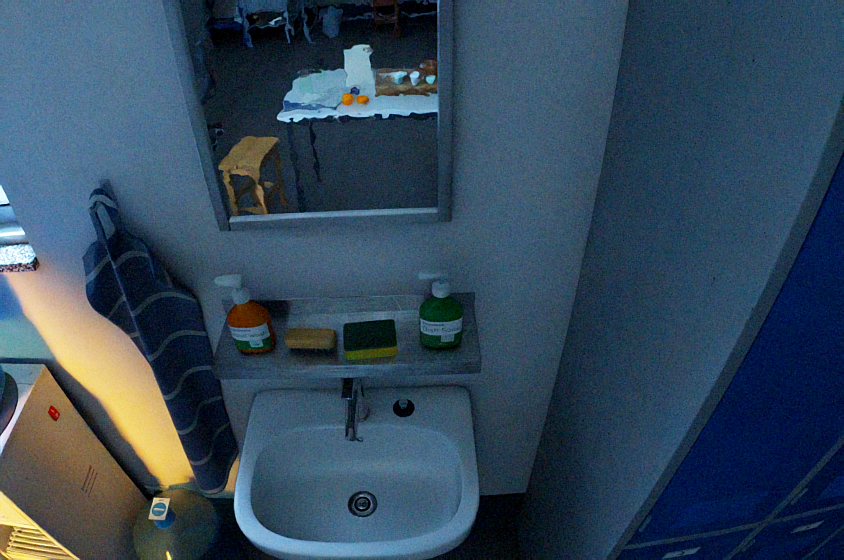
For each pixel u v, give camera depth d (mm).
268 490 1110
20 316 1044
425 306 945
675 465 642
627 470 775
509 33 723
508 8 699
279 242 949
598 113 808
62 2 639
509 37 727
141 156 818
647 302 705
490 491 1593
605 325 879
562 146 846
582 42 732
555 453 1228
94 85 730
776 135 404
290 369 963
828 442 651
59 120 761
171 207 887
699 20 507
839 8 304
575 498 1055
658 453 666
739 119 459
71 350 1121
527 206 920
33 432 1038
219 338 1106
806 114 362
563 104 797
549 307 1082
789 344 495
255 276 998
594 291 933
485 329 1116
